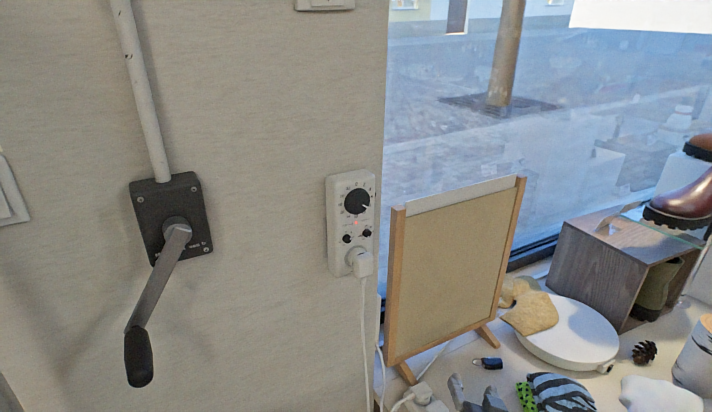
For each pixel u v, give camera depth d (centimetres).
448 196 81.1
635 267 99.3
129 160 48.4
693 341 90.5
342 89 57.7
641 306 109.6
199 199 50.2
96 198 48.5
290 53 52.0
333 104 58.0
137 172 49.4
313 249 67.7
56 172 45.4
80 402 59.2
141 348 45.5
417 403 86.5
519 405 89.9
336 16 52.8
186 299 60.3
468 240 89.4
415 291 88.4
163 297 58.3
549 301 112.5
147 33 43.8
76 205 47.8
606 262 106.1
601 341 100.3
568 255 116.5
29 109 41.8
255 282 65.0
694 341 90.1
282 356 75.2
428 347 99.9
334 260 66.0
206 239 53.0
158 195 47.6
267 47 50.4
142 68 42.7
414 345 97.3
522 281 126.0
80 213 48.3
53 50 40.7
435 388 94.0
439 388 94.0
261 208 59.7
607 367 96.4
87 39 41.6
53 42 40.4
